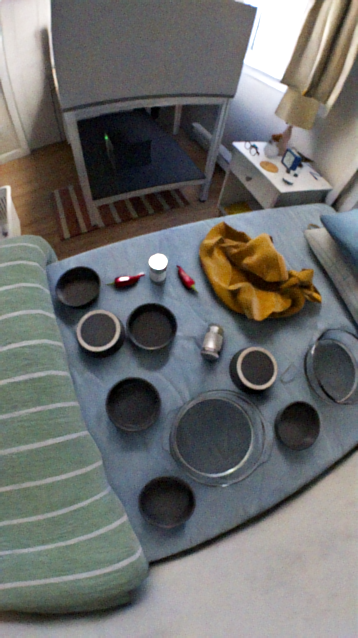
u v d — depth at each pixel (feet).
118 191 4.368
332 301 2.660
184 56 2.202
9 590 0.729
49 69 3.847
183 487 1.795
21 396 1.532
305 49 1.987
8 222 3.667
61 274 2.432
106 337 2.091
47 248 2.470
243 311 2.341
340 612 0.451
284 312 2.384
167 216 5.216
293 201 3.537
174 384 2.139
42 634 0.579
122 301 2.387
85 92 2.312
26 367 1.616
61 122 5.637
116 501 1.553
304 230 2.811
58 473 1.395
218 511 1.746
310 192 3.439
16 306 1.782
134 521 1.660
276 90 3.333
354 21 0.875
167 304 2.421
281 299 2.388
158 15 1.456
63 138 6.182
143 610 0.988
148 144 4.293
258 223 2.990
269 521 1.755
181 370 2.192
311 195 3.528
